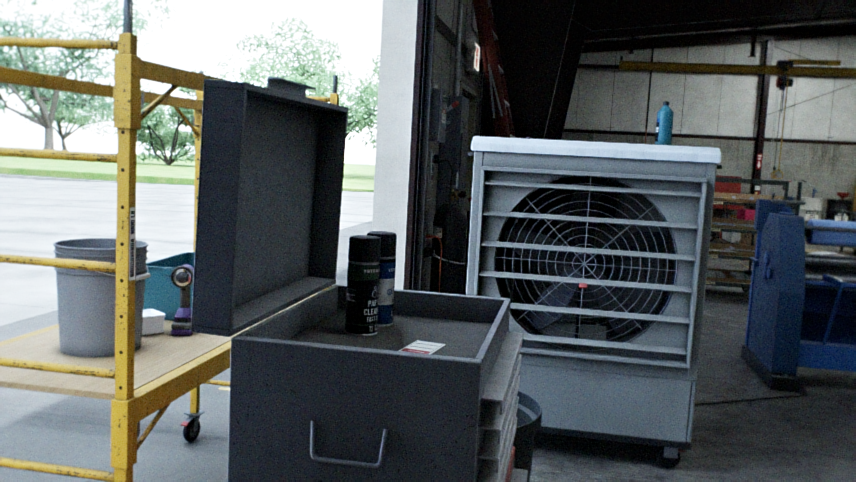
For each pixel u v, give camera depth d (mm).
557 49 7661
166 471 3772
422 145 4751
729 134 20520
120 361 2151
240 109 1221
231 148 1230
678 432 4054
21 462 2255
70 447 4002
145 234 13242
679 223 3931
